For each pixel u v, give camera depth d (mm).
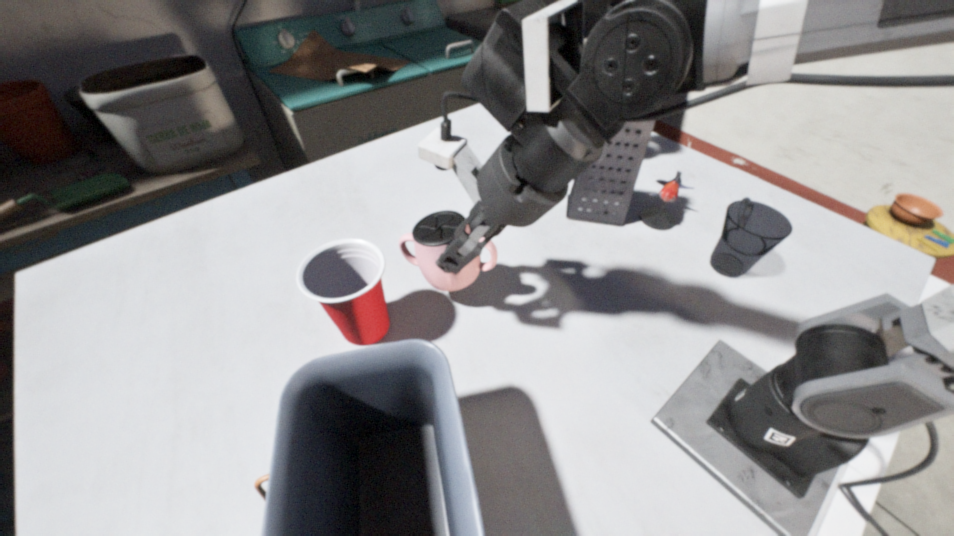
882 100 1361
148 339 465
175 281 531
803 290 536
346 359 299
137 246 578
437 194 678
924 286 546
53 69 953
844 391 258
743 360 441
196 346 460
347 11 1244
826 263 574
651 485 363
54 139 916
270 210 642
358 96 1041
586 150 263
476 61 251
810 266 569
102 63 1004
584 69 214
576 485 362
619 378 439
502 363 451
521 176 308
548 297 521
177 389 422
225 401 413
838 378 263
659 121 2091
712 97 200
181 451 377
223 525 335
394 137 818
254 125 1339
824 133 1543
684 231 619
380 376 314
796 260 577
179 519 337
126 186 853
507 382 434
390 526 334
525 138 276
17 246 790
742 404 367
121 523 334
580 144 259
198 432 390
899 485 1137
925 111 1287
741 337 480
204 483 358
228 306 502
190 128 867
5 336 1235
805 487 345
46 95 881
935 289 545
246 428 394
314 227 613
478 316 497
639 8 183
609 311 506
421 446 381
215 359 448
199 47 1114
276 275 541
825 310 511
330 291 446
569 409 414
